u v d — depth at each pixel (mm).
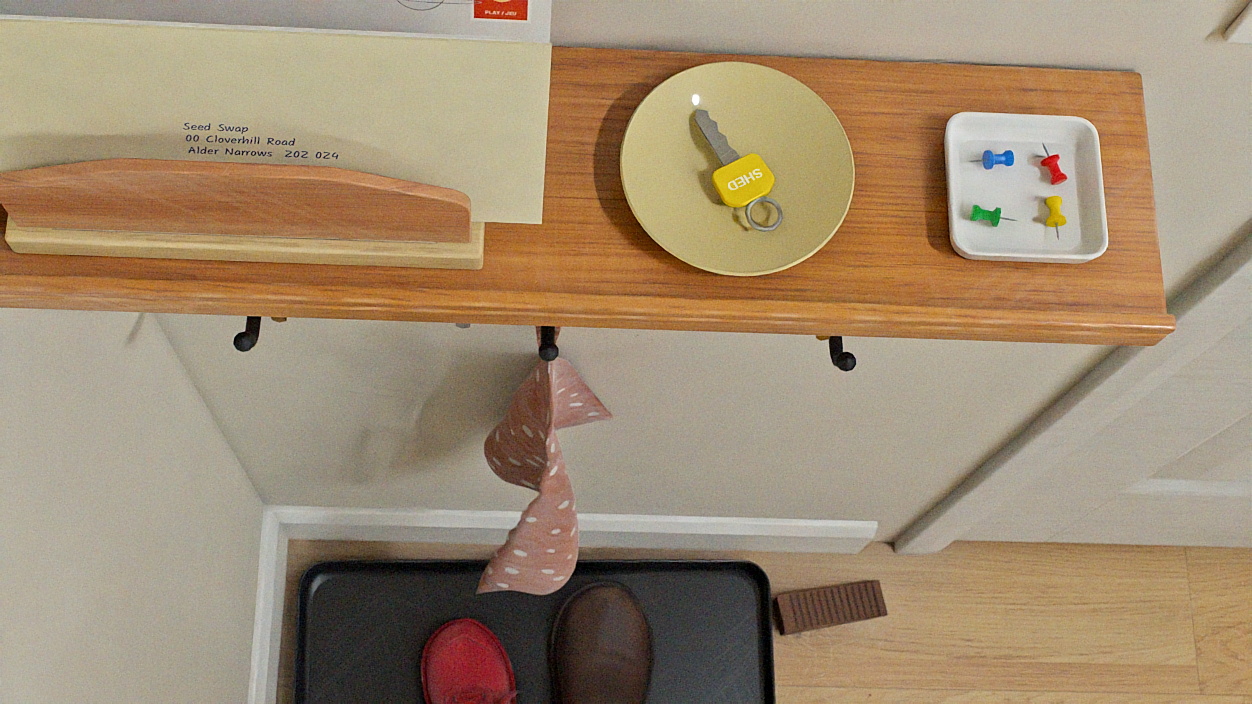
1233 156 857
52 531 880
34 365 836
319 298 692
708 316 705
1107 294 726
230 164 632
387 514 1665
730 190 714
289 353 1189
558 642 1706
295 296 691
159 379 1139
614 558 1767
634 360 1195
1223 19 724
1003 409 1304
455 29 657
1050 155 744
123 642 1056
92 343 952
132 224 678
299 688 1687
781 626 1741
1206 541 1785
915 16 724
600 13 725
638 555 1770
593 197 724
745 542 1739
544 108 642
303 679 1697
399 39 612
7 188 645
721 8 720
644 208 708
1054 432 1316
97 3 644
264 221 674
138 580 1094
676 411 1320
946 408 1303
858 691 1740
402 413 1335
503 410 1323
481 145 659
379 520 1672
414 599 1735
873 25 732
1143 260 733
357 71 625
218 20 652
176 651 1232
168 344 1165
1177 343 1102
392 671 1709
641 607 1723
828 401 1289
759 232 716
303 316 710
